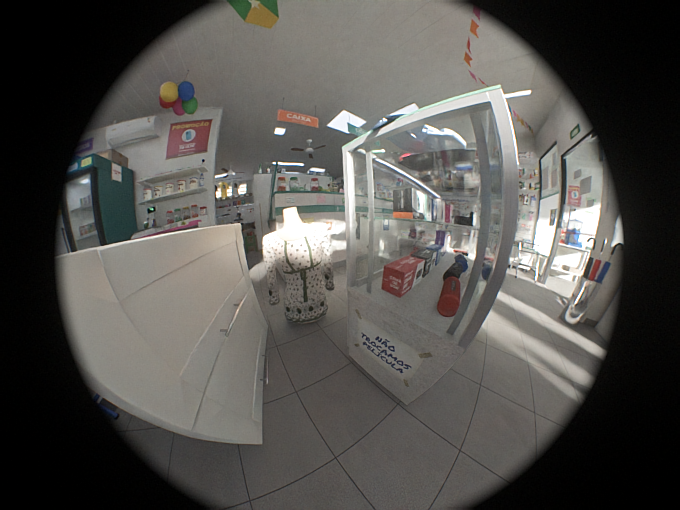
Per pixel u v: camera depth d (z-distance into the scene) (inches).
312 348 26.86
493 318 22.29
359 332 19.81
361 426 9.66
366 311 17.45
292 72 23.97
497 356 11.94
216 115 30.39
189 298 7.74
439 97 30.01
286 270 30.37
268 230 124.80
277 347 25.98
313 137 94.68
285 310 34.53
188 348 5.47
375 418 10.69
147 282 3.24
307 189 58.84
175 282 6.23
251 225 200.30
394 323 13.48
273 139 85.01
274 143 92.37
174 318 5.17
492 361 11.73
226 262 17.49
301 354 24.87
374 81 31.43
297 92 38.18
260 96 33.93
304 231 30.63
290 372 19.83
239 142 71.80
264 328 29.03
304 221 60.08
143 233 18.75
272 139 84.57
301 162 153.87
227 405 5.90
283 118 46.53
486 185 4.73
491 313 24.46
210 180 44.48
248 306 23.09
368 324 17.50
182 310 6.38
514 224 3.40
